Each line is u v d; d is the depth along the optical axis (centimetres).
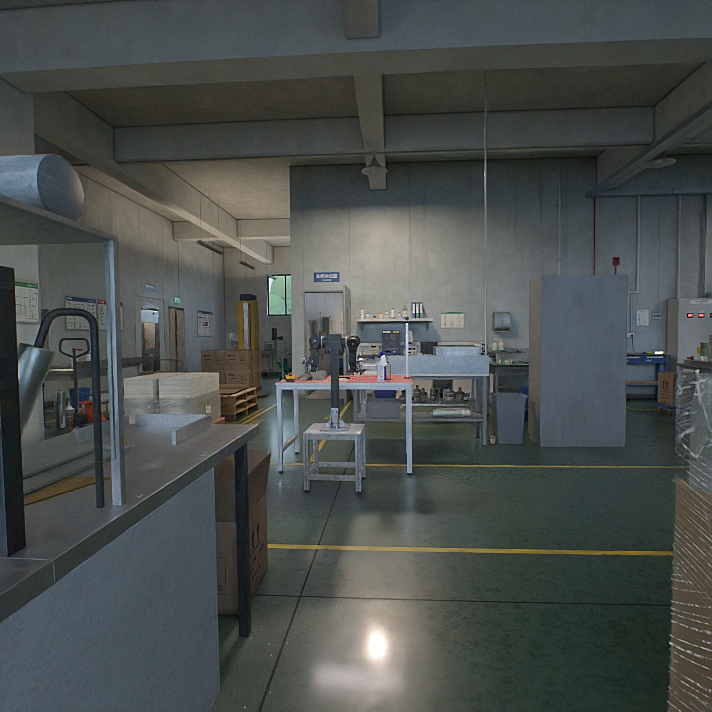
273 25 435.8
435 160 866.9
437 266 878.2
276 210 1201.1
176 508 117.1
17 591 66.9
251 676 165.1
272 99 637.7
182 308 1358.9
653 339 857.4
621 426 495.4
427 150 695.3
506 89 616.0
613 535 278.6
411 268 881.6
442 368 505.7
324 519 308.4
